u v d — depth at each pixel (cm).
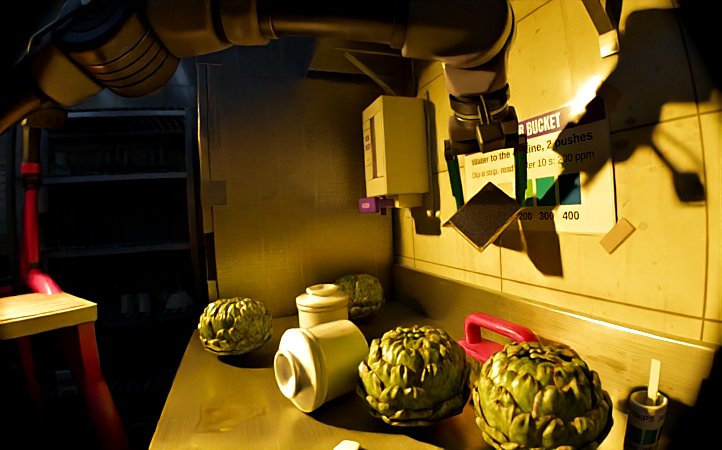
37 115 65.3
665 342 29.5
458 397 34.2
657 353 30.2
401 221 89.3
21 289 68.0
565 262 43.6
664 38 28.9
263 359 56.8
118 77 33.0
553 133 43.8
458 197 47.9
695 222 28.3
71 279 182.0
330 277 87.2
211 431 36.3
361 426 36.9
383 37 33.7
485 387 29.8
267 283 81.8
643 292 33.7
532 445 25.5
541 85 45.2
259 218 81.2
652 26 29.9
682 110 28.5
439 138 70.3
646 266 33.4
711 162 26.3
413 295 80.8
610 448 28.0
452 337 62.0
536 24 44.6
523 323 48.5
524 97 48.3
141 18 29.9
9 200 135.6
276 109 82.6
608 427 25.5
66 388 148.8
